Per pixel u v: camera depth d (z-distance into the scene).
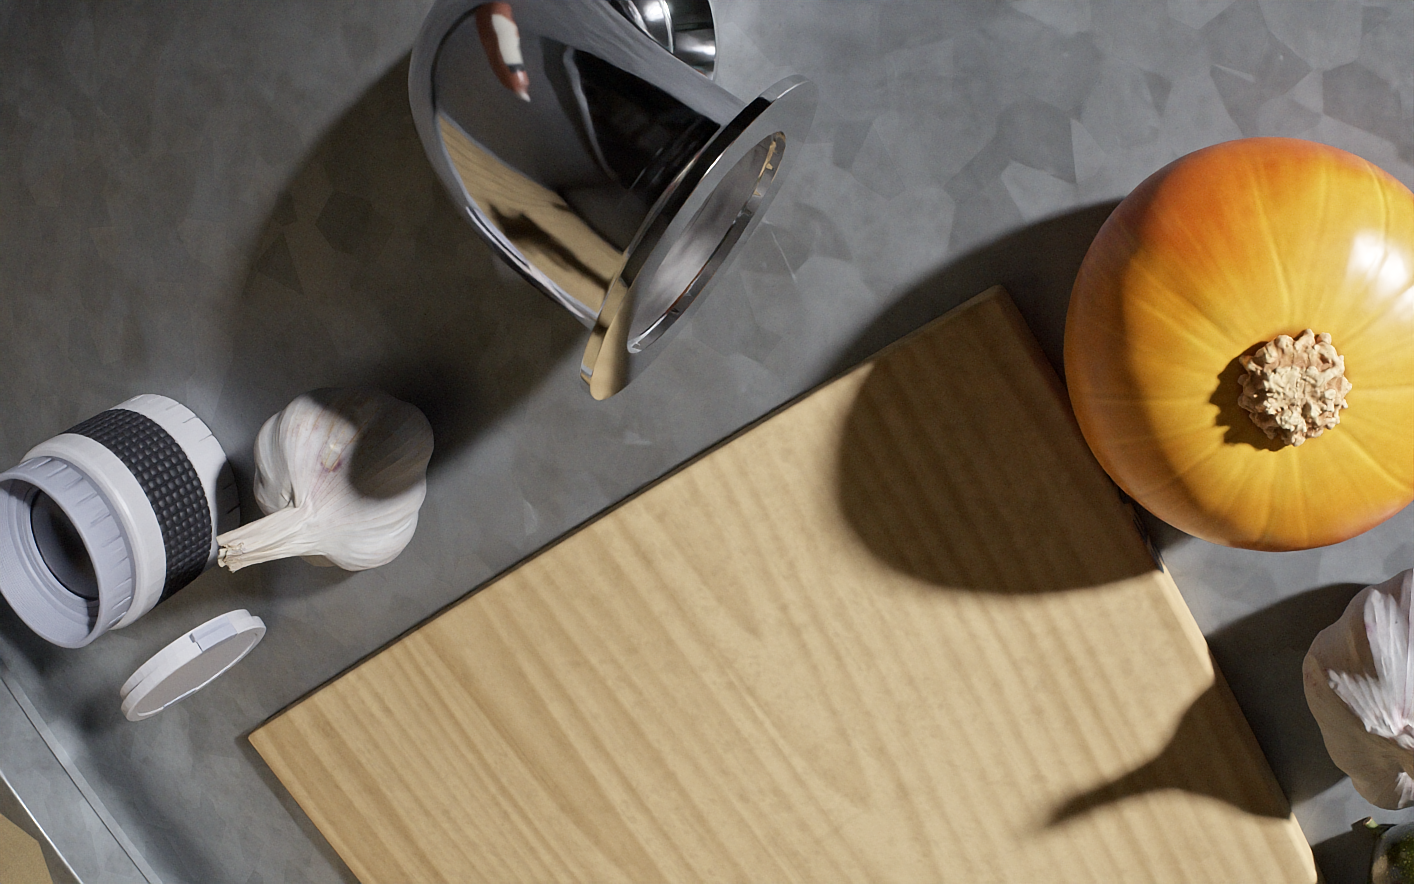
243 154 0.334
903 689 0.331
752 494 0.319
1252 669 0.309
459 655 0.376
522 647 0.366
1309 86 0.243
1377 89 0.238
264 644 0.421
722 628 0.340
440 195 0.321
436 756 0.399
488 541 0.368
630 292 0.202
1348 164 0.211
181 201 0.348
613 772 0.377
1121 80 0.256
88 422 0.363
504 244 0.222
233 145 0.333
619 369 0.235
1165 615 0.298
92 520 0.335
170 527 0.361
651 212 0.205
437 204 0.322
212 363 0.372
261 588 0.409
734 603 0.336
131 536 0.348
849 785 0.351
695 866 0.384
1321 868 0.328
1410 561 0.282
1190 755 0.313
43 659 0.475
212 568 0.413
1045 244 0.279
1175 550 0.302
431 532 0.373
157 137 0.340
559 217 0.209
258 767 0.453
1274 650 0.305
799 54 0.276
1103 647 0.307
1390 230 0.205
